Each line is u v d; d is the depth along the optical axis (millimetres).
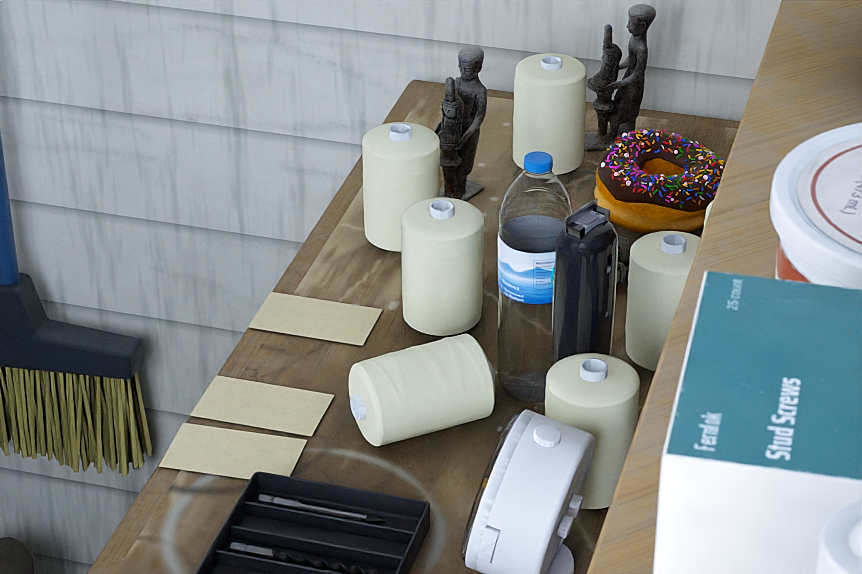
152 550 1234
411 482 1290
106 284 2019
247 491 1257
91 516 2193
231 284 1975
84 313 2046
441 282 1391
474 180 1619
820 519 504
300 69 1826
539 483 1147
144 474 2139
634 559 641
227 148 1893
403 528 1245
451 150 1560
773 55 945
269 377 1388
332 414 1352
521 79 1575
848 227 649
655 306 1352
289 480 1266
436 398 1299
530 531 1146
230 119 1875
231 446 1319
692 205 1520
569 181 1617
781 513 505
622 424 1224
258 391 1371
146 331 2036
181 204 1942
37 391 2022
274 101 1851
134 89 1888
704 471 504
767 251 798
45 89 1916
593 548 1235
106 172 1947
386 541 1234
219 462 1305
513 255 1296
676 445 508
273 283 1960
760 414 519
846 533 460
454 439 1328
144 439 2060
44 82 1912
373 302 1468
